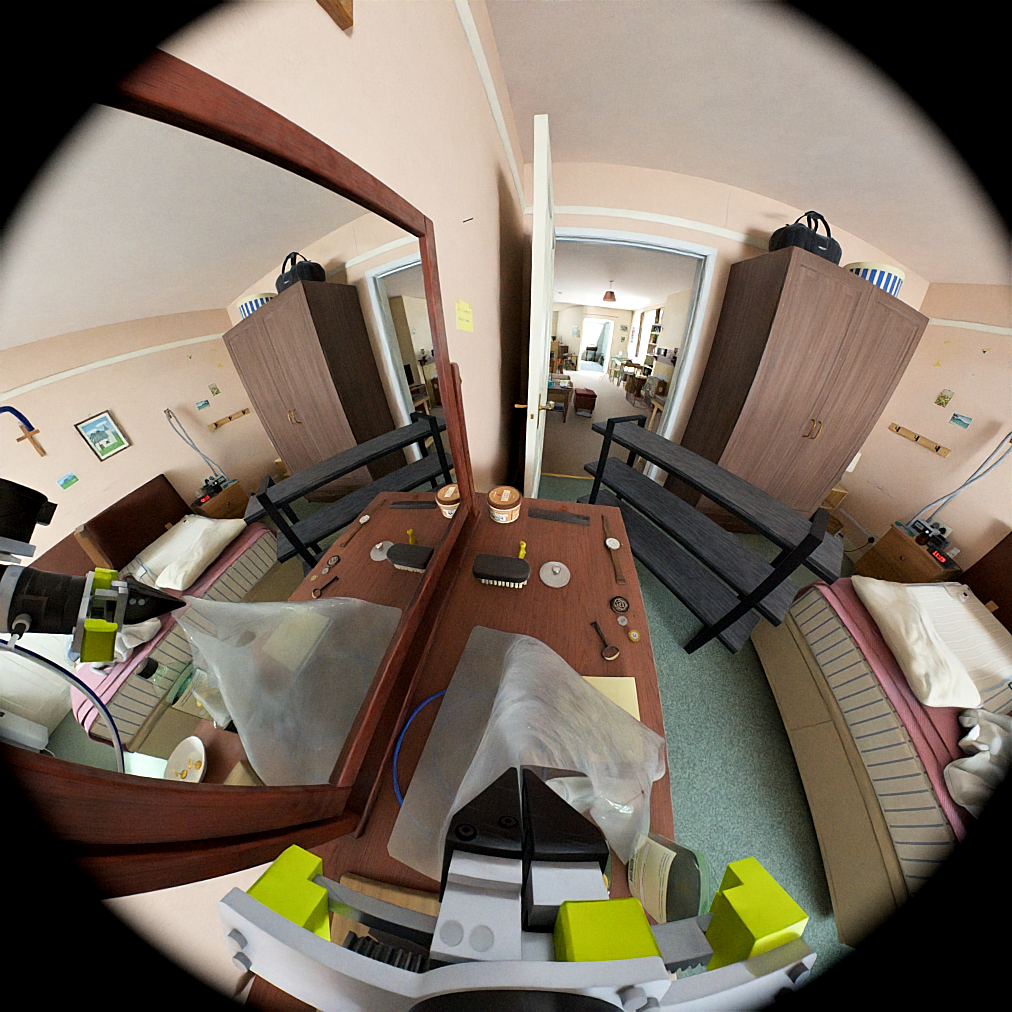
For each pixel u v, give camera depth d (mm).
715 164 625
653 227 1041
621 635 397
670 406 1787
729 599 971
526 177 988
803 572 1317
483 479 1040
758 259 805
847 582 630
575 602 459
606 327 11291
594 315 7544
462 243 472
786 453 1206
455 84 212
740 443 1266
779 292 738
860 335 653
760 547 1575
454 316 524
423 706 306
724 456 1343
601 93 408
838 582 645
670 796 190
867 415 857
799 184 489
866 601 496
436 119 223
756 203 741
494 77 319
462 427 488
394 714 277
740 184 691
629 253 2282
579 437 3284
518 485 2317
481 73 252
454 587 489
